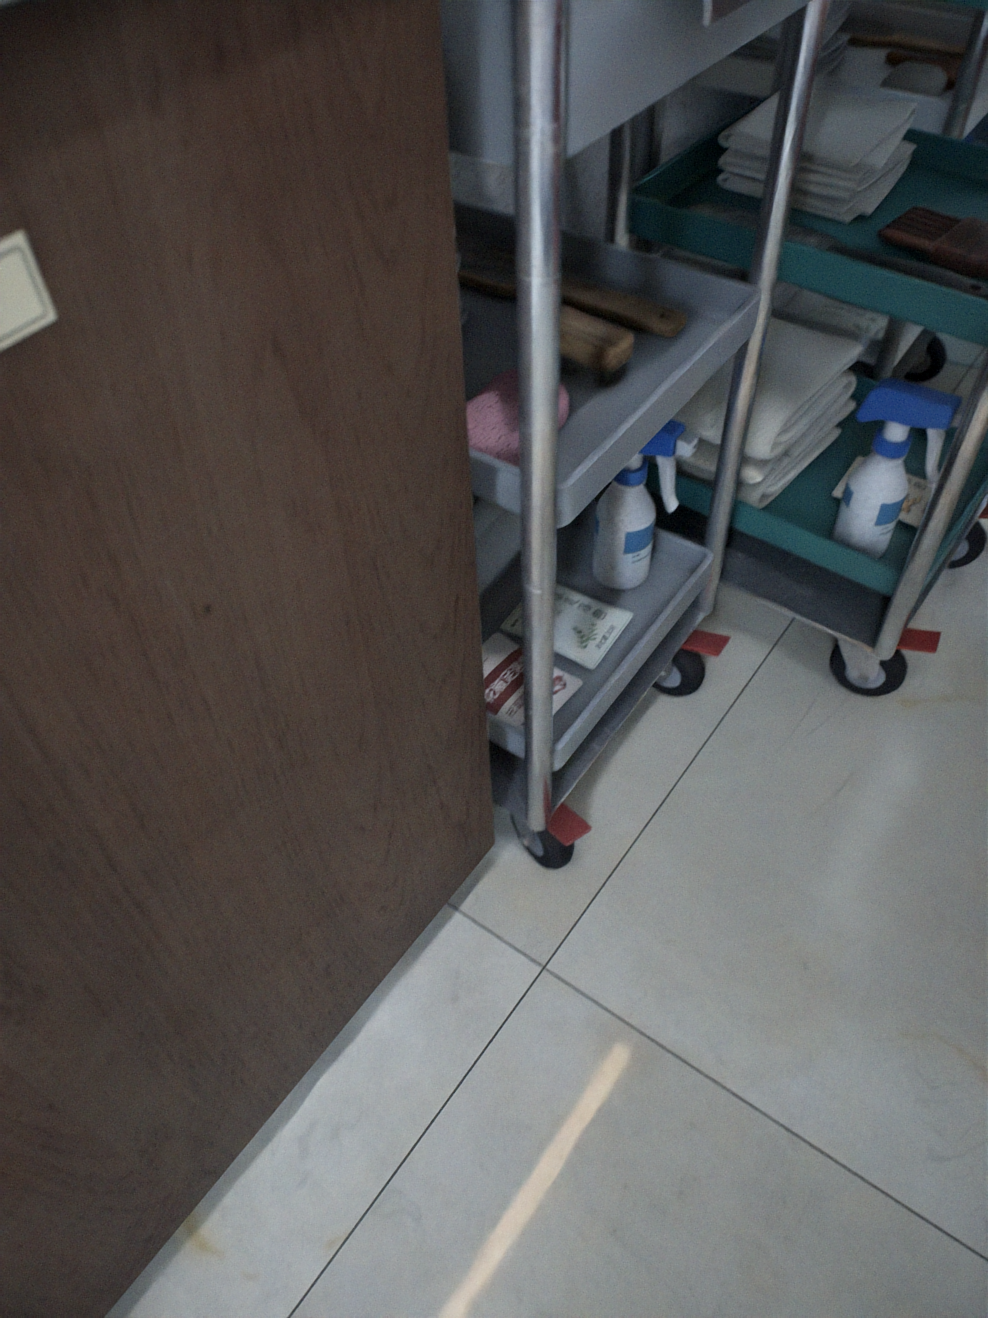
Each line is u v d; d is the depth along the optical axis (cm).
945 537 97.4
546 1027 83.7
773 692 106.8
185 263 32.9
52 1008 44.7
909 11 115.1
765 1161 76.2
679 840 95.2
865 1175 75.2
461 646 63.4
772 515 95.9
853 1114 78.2
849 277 75.4
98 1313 62.4
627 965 87.1
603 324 68.7
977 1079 79.6
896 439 86.0
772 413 95.0
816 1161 76.0
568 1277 71.4
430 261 43.6
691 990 85.4
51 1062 46.5
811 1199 74.3
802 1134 77.4
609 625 89.9
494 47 41.5
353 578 49.7
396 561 52.4
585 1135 77.9
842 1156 76.2
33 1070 45.6
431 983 86.6
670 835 95.6
